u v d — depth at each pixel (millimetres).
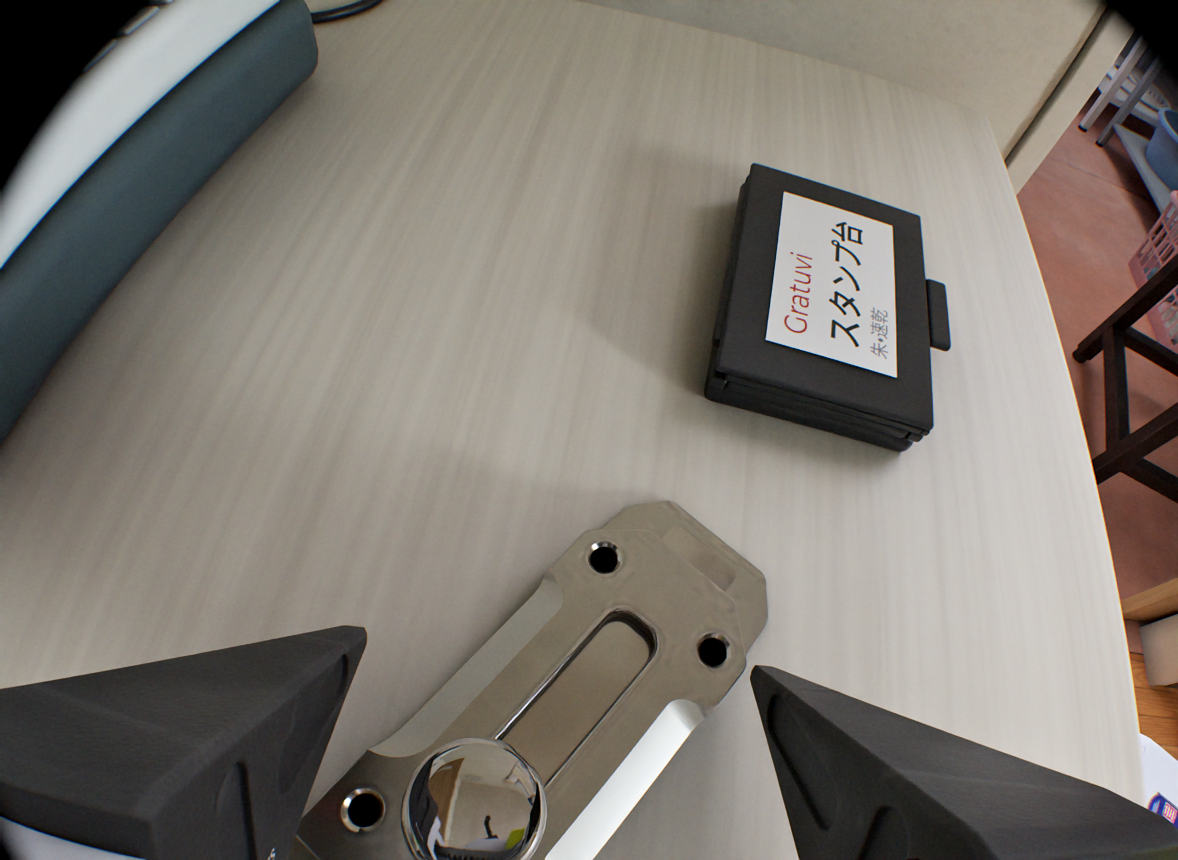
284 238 147
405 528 120
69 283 113
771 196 160
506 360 141
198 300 135
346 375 133
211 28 122
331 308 140
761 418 145
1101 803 58
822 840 75
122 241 123
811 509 136
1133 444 1107
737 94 204
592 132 182
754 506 134
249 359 131
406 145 167
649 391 143
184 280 137
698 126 191
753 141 193
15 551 105
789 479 139
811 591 128
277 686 65
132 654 102
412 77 182
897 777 63
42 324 109
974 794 59
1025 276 187
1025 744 121
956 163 209
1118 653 133
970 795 59
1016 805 57
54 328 112
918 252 161
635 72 201
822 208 161
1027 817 54
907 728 80
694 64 209
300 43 156
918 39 245
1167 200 1737
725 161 185
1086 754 122
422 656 110
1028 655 129
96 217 114
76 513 110
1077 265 1636
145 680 60
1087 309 1554
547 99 186
